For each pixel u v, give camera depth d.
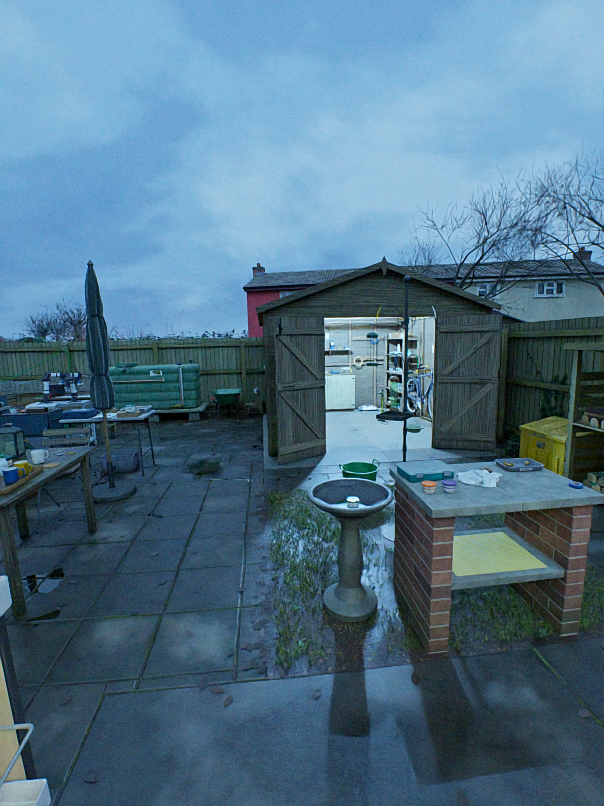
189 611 2.246
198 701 1.652
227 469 4.842
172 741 1.476
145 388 7.937
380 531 3.158
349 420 7.712
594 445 3.944
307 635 2.036
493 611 2.171
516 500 1.789
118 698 1.667
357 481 2.381
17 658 1.888
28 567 2.709
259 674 1.791
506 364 5.753
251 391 9.210
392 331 8.886
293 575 2.571
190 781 1.330
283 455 4.938
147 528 3.295
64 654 1.918
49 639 2.020
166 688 1.725
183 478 4.543
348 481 2.391
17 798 0.508
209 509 3.663
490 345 5.125
